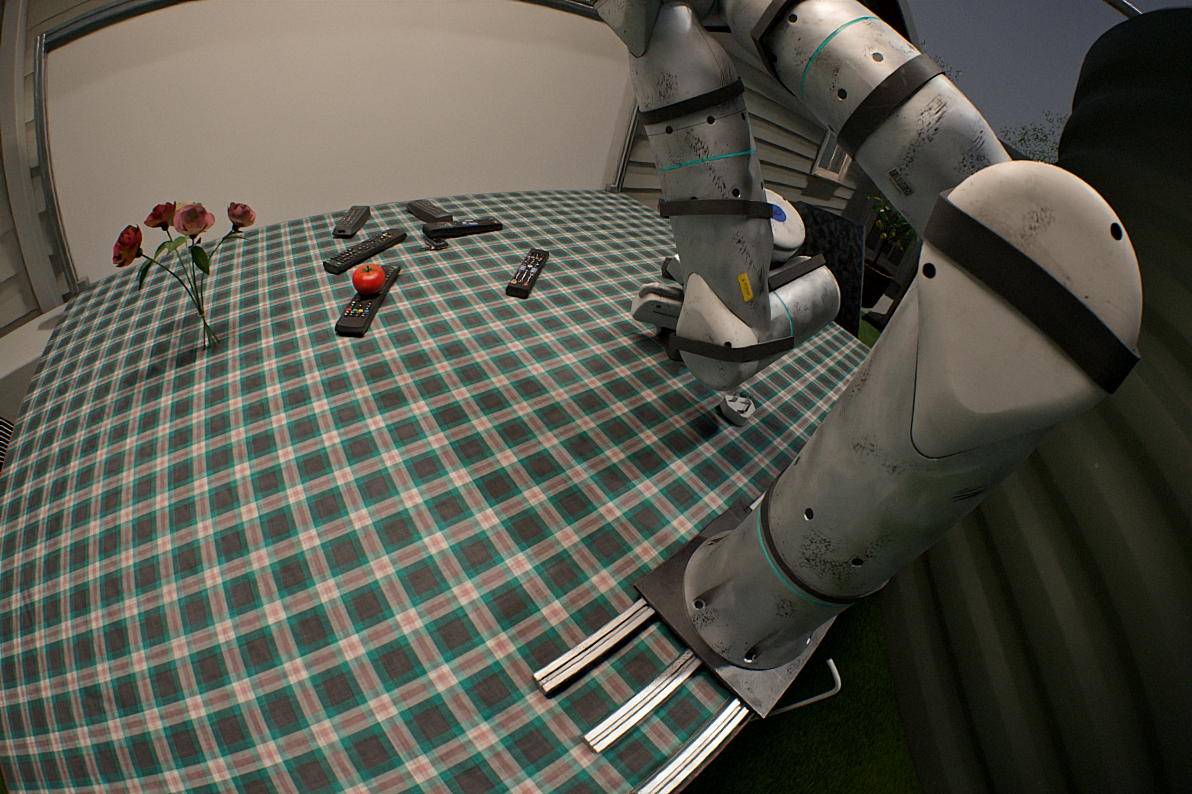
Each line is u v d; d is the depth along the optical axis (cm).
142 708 13.0
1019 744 42.7
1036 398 11.7
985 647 68.6
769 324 41.1
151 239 56.6
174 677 17.4
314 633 27.2
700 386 67.8
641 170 207.9
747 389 70.3
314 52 60.9
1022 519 72.9
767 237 37.6
